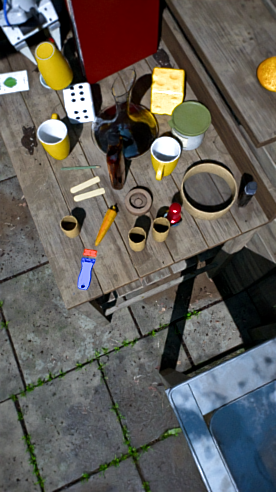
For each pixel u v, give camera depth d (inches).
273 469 37.58
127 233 40.70
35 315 68.74
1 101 46.01
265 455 37.98
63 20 50.32
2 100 46.06
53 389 64.73
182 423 31.73
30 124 44.99
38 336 67.54
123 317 68.81
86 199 41.91
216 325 68.62
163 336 67.82
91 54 42.59
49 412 63.54
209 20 28.78
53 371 65.65
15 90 46.46
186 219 41.32
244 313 69.40
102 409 63.81
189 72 45.42
